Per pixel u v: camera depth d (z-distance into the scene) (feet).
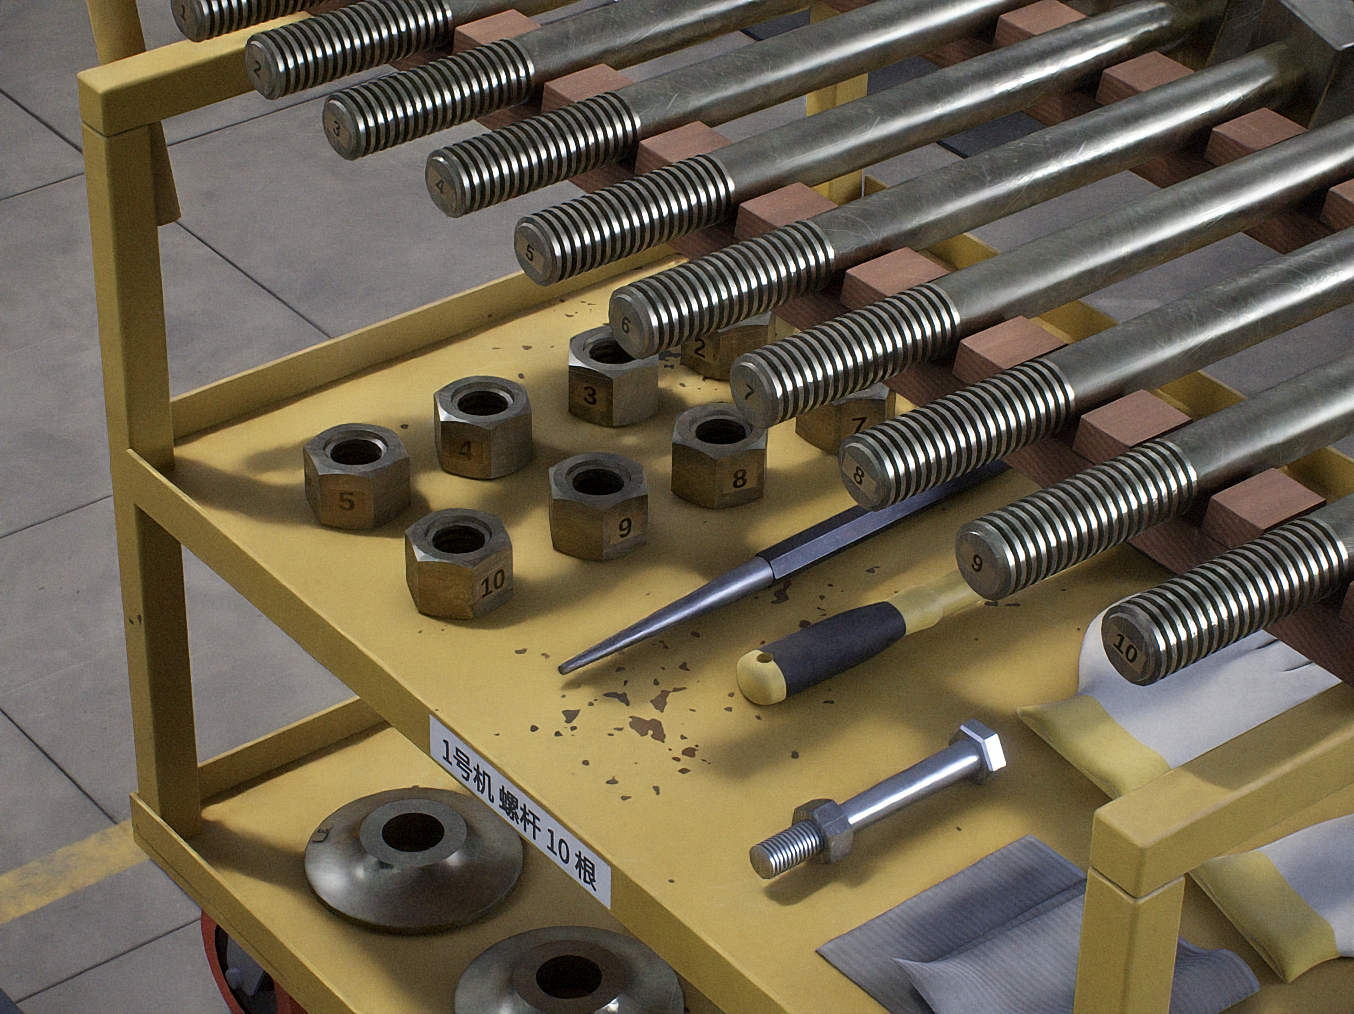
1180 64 6.173
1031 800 6.074
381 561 6.648
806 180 5.838
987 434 5.132
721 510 6.812
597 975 6.969
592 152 5.874
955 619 6.521
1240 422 5.103
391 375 7.208
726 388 7.187
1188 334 5.343
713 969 5.626
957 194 5.699
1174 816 4.672
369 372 7.216
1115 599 6.583
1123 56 6.208
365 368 7.232
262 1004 7.607
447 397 6.893
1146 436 5.153
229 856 7.351
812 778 6.116
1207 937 5.780
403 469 6.731
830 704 6.295
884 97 5.944
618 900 5.804
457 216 5.782
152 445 6.833
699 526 6.764
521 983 6.907
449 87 5.997
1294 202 5.802
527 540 6.715
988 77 6.039
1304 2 6.107
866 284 5.515
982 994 5.601
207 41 6.552
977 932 5.770
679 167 5.722
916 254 5.593
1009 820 6.027
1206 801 4.700
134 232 6.568
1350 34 6.065
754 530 6.756
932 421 5.096
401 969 7.064
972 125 6.051
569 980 7.017
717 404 6.888
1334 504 4.933
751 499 6.828
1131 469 4.998
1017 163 5.773
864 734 6.223
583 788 6.082
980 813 6.042
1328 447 6.873
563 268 5.580
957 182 5.709
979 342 5.368
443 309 7.295
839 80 6.191
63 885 8.106
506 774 5.973
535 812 5.932
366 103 5.921
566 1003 6.861
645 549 6.696
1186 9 6.286
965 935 5.763
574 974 7.007
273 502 6.809
